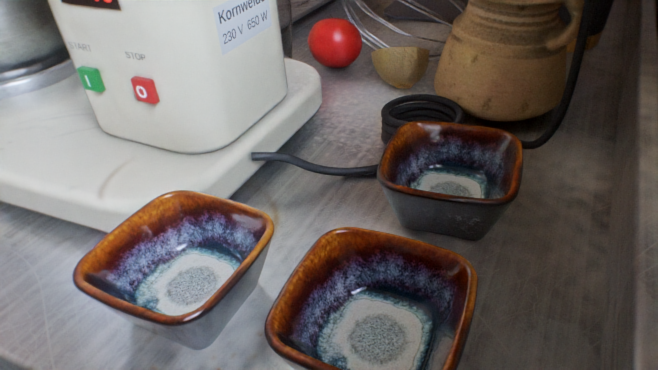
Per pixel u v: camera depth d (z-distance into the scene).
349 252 0.266
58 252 0.329
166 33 0.289
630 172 0.286
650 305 0.197
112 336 0.272
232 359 0.256
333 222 0.338
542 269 0.294
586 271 0.291
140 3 0.279
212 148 0.340
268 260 0.312
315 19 0.686
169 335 0.242
